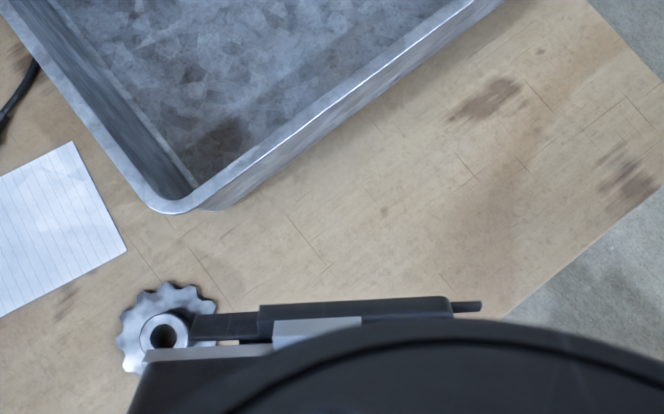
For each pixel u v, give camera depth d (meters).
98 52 0.420
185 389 0.127
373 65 0.307
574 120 0.419
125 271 0.401
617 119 0.420
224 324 0.147
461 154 0.415
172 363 0.135
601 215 0.408
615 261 1.300
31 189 0.409
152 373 0.132
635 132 0.418
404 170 0.413
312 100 0.416
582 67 0.426
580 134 0.418
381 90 0.403
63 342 0.393
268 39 0.424
